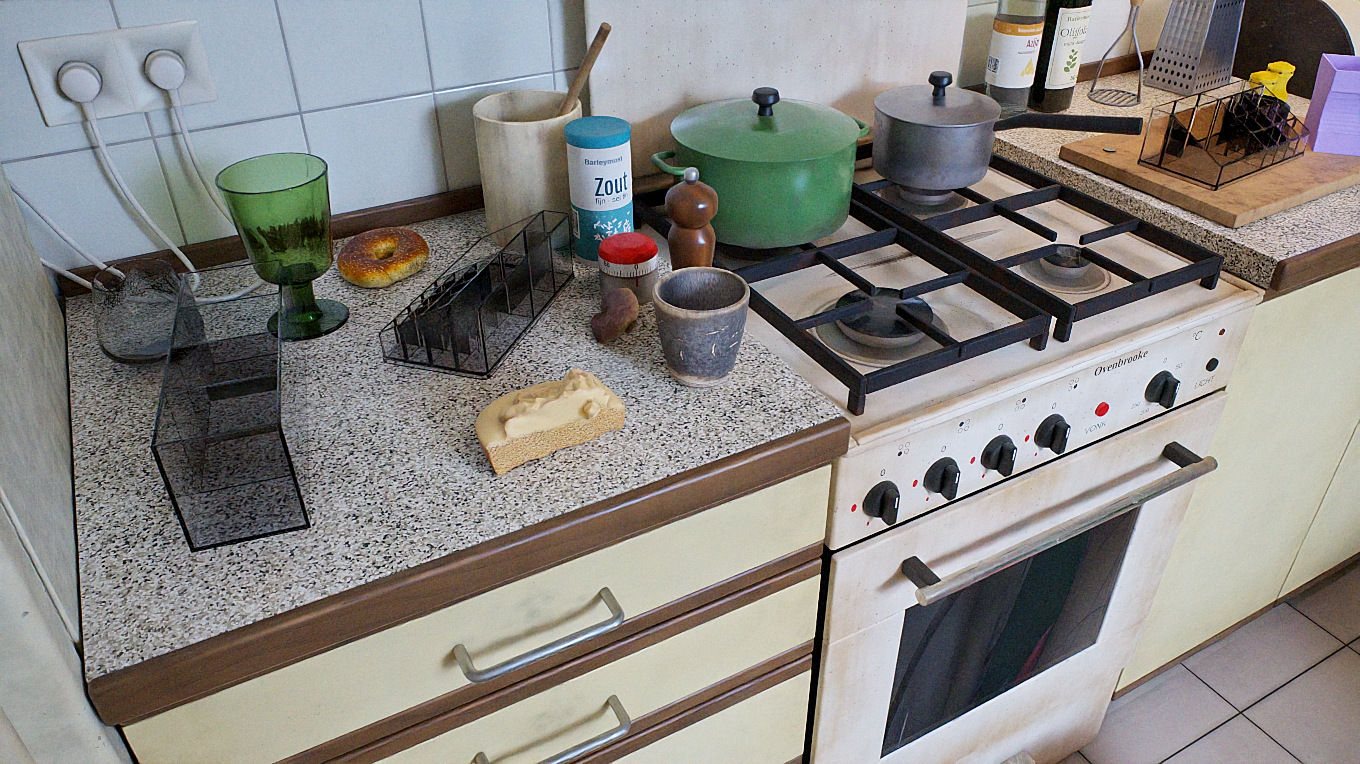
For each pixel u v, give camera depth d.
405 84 1.125
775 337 1.054
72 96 0.944
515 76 1.183
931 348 1.028
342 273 1.071
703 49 1.228
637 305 0.948
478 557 0.725
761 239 1.127
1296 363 1.275
